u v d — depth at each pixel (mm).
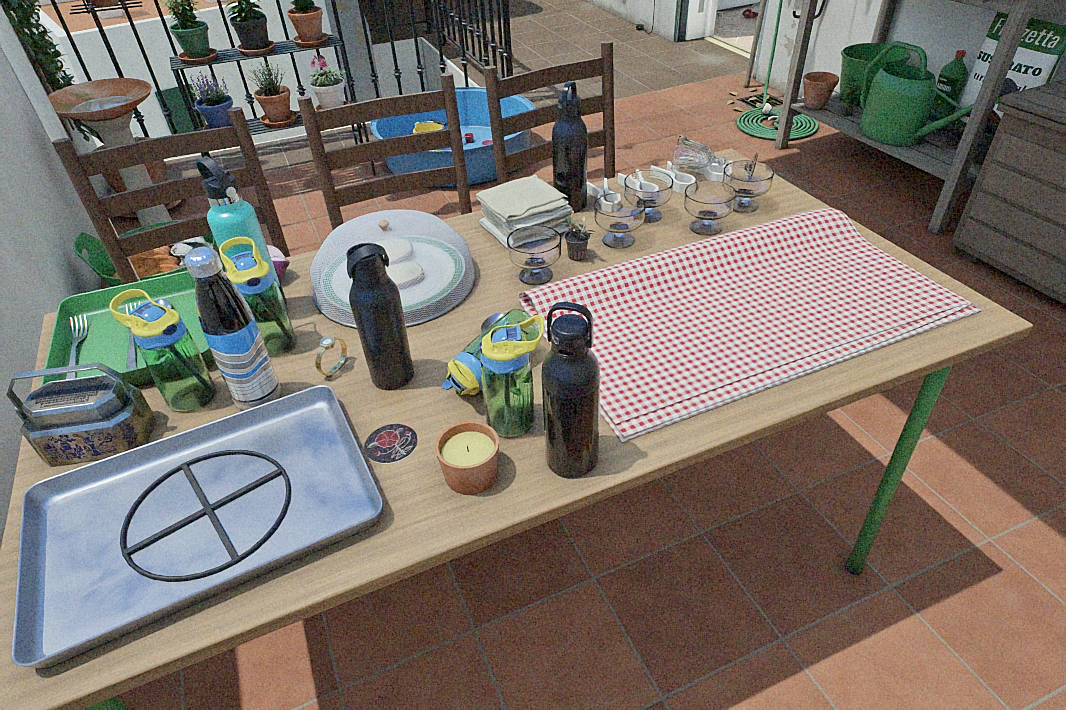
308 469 963
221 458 986
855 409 2040
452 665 1505
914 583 1611
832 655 1490
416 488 934
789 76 3218
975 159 2713
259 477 956
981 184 2460
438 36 3730
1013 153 2327
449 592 1637
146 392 1108
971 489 1806
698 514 1777
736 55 4511
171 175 3469
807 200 1494
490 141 3482
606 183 1551
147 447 978
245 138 1688
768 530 1732
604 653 1510
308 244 2905
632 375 1076
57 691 749
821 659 1484
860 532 1562
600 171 3319
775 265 1288
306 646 1553
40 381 1139
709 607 1582
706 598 1599
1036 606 1561
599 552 1703
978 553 1665
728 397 1030
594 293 1207
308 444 999
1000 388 2083
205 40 3002
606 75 1986
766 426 997
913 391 2087
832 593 1598
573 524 1769
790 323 1158
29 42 2579
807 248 1320
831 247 1325
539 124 1985
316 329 1216
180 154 1669
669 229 1428
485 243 1417
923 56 2715
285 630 1585
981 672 1455
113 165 1614
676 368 1084
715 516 1770
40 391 976
